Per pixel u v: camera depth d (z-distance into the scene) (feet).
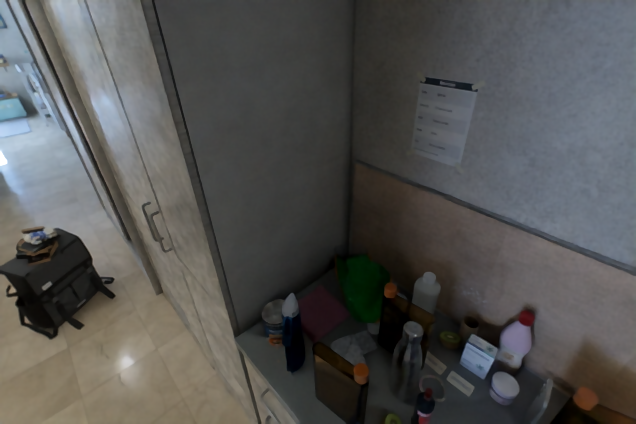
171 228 3.708
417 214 3.171
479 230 2.731
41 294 6.314
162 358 6.195
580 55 1.860
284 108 2.714
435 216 3.017
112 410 5.422
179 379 5.839
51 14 4.169
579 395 1.978
